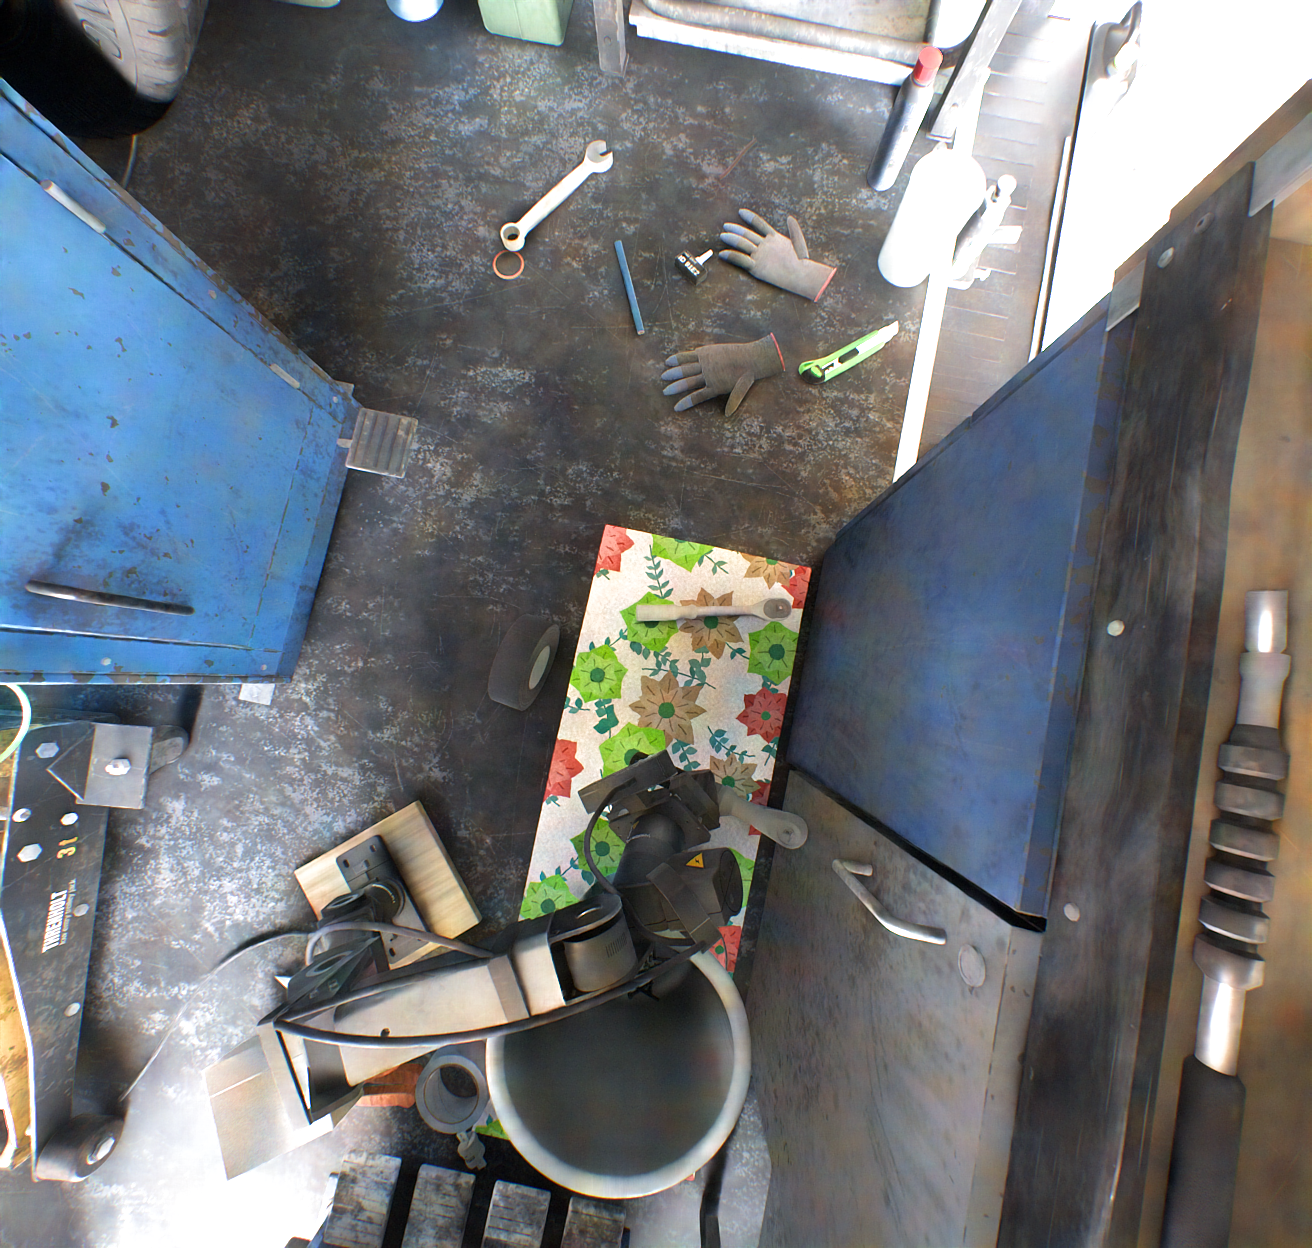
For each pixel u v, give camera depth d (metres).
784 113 0.908
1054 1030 0.237
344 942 0.542
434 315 0.879
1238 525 0.246
